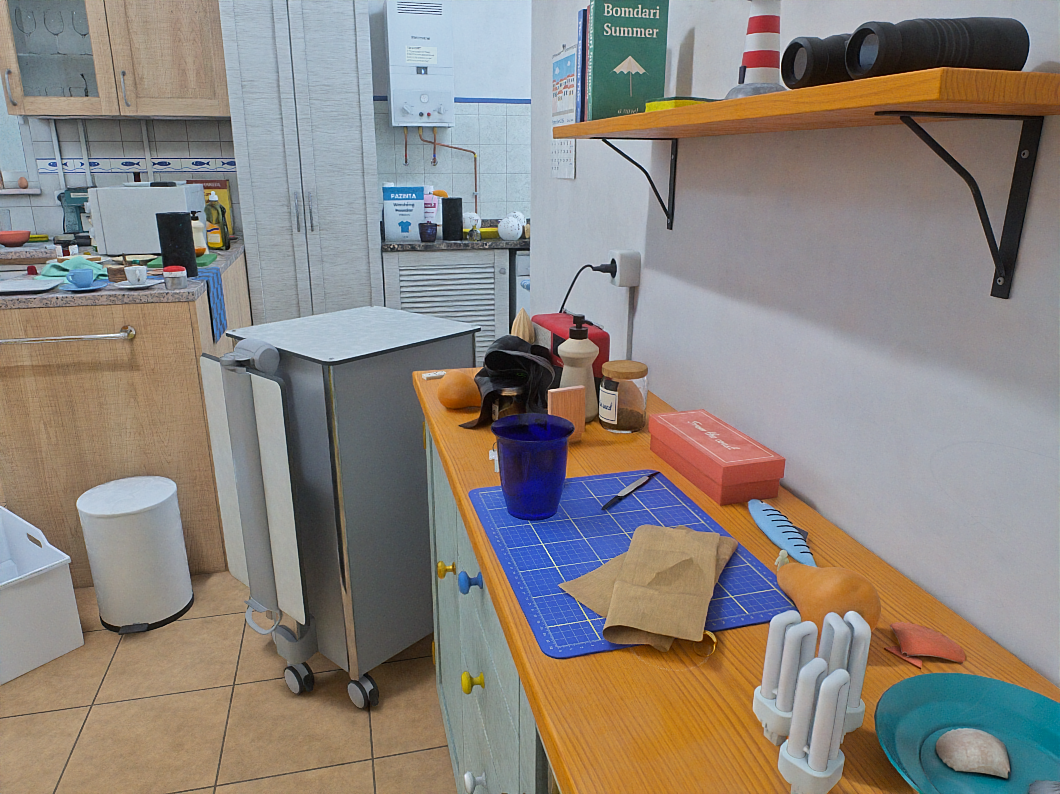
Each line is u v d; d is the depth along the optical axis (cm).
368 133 323.5
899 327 77.7
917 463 76.5
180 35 318.9
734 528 86.8
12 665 185.8
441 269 350.2
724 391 115.3
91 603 219.6
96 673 189.4
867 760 52.9
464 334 176.1
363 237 337.0
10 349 202.6
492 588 75.9
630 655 64.4
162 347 212.2
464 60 381.2
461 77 383.3
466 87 385.4
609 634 65.8
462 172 397.6
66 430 212.6
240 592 226.0
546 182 203.5
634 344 149.9
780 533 82.8
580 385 119.6
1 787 154.0
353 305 345.1
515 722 79.7
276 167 319.3
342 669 191.9
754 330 105.5
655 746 54.2
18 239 318.4
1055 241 59.7
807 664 47.3
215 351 237.4
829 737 46.4
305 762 161.8
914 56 54.9
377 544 171.3
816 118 67.2
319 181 325.3
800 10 89.7
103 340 207.8
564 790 52.5
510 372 116.5
